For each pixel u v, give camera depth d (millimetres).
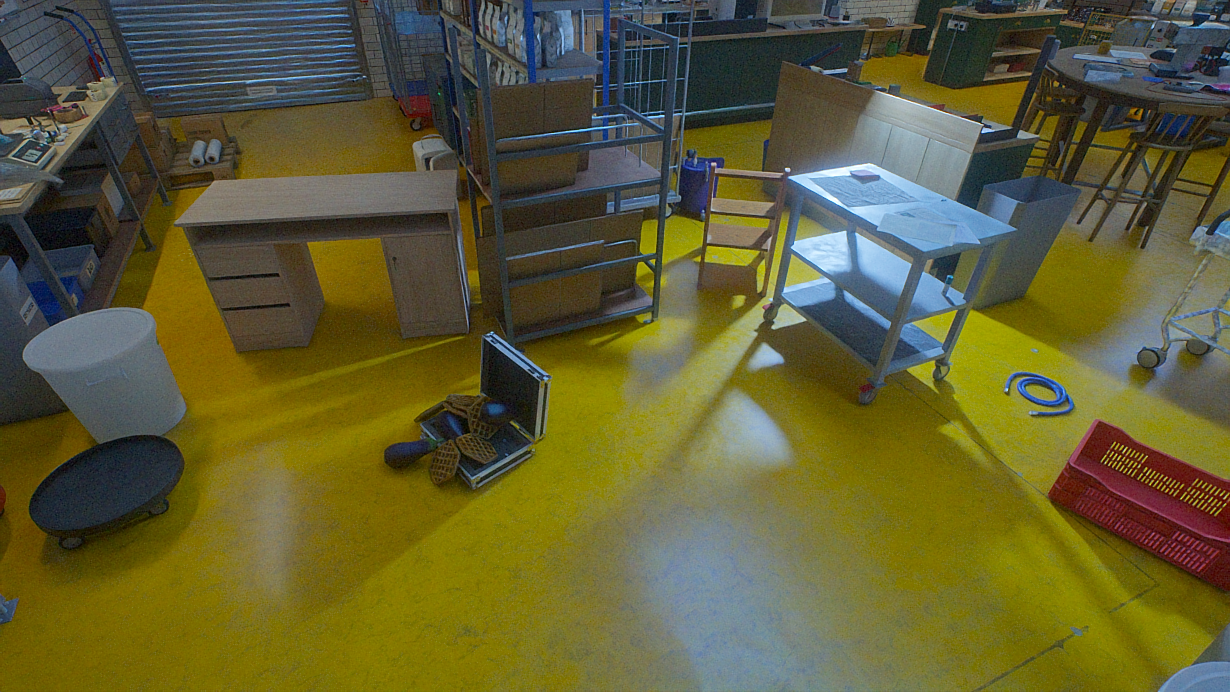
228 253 2947
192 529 2354
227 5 6468
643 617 2086
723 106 6640
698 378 3145
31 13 4985
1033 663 1975
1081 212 4945
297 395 2998
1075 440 2811
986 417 2931
